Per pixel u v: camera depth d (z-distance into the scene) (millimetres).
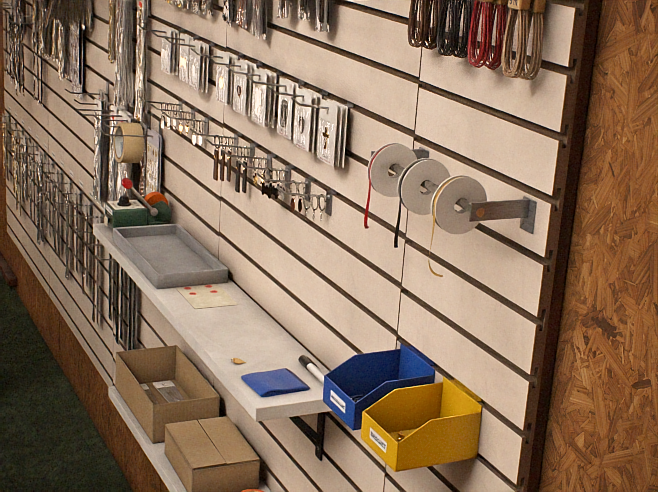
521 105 1503
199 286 2455
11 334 4610
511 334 1561
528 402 1542
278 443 2345
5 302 4929
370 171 1646
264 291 2346
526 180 1505
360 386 1828
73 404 4061
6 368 4296
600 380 1462
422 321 1776
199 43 2494
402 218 1809
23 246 4635
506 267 1560
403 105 1781
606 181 1424
